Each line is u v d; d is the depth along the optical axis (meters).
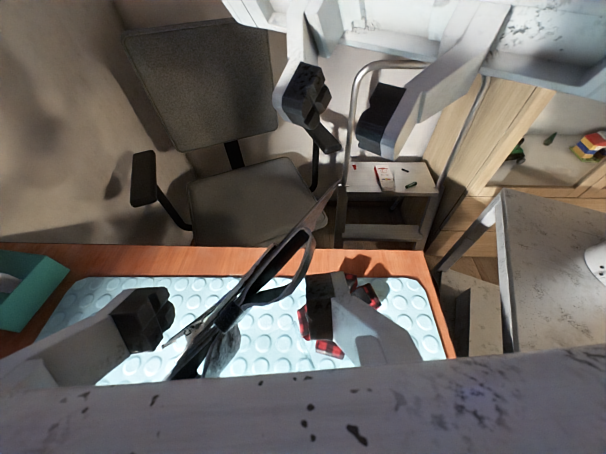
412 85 0.072
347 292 0.076
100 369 0.074
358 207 1.487
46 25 0.571
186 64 0.703
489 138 0.718
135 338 0.079
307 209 0.863
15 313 0.338
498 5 0.066
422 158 1.171
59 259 0.423
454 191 0.898
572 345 0.400
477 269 1.204
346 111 1.028
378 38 0.100
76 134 0.655
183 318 0.352
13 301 0.334
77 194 0.661
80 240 0.672
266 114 0.918
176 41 0.659
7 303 0.328
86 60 0.677
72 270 0.409
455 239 1.042
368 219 1.423
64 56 0.616
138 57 0.651
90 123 0.696
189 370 0.090
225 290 0.378
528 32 0.074
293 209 0.861
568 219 0.573
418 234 1.079
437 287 0.847
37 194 0.562
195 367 0.098
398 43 0.097
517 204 0.607
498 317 0.748
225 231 0.803
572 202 0.839
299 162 1.251
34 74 0.549
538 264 0.499
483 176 0.761
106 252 0.431
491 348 0.694
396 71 0.899
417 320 0.344
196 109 0.801
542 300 0.450
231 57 0.732
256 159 1.244
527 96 0.588
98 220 0.729
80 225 0.671
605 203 0.837
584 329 0.416
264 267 0.070
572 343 0.402
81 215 0.674
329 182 1.354
